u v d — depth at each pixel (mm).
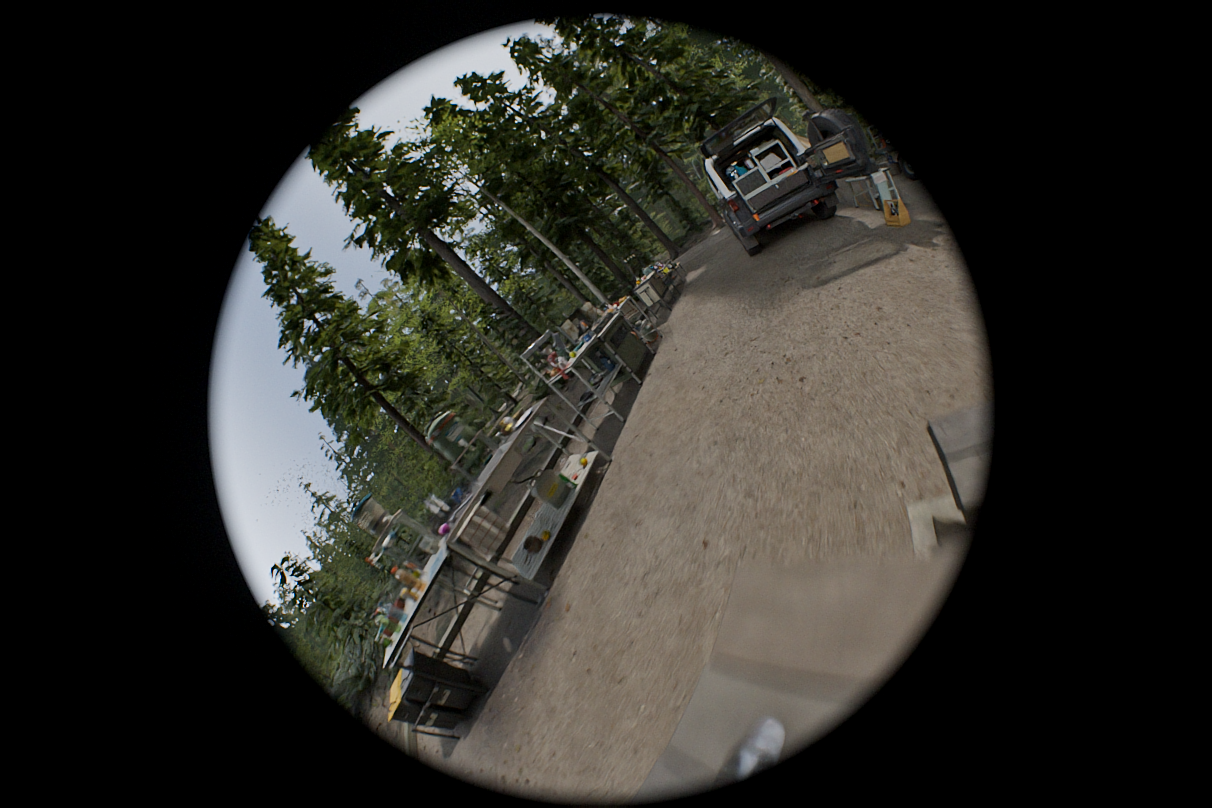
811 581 163
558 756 348
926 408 398
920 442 385
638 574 1074
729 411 1450
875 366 711
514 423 2009
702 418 1613
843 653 78
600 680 670
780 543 691
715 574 803
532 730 507
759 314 1905
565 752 364
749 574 230
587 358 2887
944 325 358
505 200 6865
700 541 982
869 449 586
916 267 550
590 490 2002
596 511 1732
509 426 1830
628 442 2122
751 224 2293
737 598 216
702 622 670
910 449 417
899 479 415
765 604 185
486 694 805
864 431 642
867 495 505
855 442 659
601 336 2545
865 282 961
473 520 1200
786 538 686
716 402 1611
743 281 2709
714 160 1934
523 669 906
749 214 2274
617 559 1247
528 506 2596
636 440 2051
